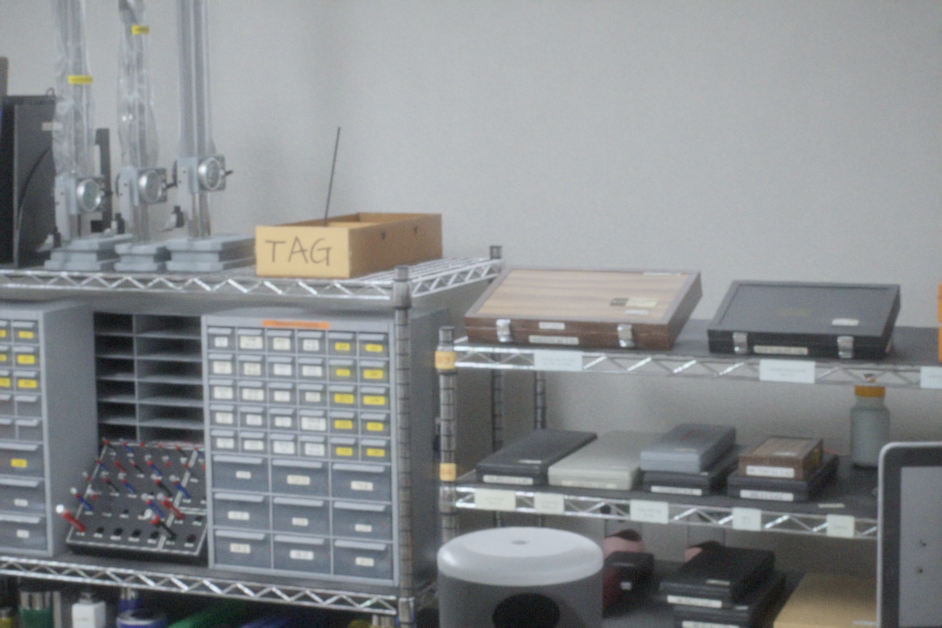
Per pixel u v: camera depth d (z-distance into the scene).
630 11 3.515
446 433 2.942
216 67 3.870
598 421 3.635
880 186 3.373
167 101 3.925
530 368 2.874
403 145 3.727
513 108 3.628
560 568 0.873
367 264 3.194
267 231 3.185
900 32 3.328
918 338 2.934
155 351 3.635
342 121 3.773
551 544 0.902
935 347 2.830
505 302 2.966
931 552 1.418
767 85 3.431
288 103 3.815
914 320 3.377
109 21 3.957
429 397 3.304
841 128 3.388
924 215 3.349
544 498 2.890
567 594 0.875
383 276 3.183
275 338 3.237
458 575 0.881
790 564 3.520
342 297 3.122
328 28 3.761
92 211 3.397
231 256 3.361
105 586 3.820
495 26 3.623
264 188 3.860
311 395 3.224
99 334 3.864
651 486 2.881
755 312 2.814
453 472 2.950
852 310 2.774
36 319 3.392
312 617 3.442
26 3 4.032
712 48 3.463
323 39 3.768
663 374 2.793
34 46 4.037
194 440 3.622
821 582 3.000
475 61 3.647
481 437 3.735
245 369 3.266
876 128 3.364
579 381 3.641
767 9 3.415
